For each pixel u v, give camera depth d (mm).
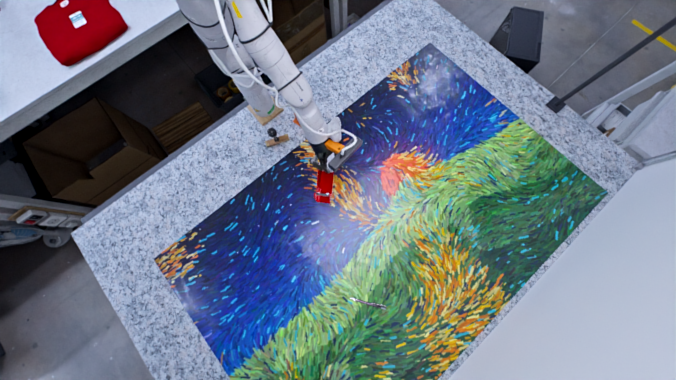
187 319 839
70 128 1608
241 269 877
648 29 2135
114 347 1580
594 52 2085
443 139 990
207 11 464
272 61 497
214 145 1000
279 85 541
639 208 775
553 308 705
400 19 1146
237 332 826
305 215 922
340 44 1116
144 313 846
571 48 2099
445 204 924
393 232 901
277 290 857
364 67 1083
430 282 856
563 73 2038
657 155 957
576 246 848
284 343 816
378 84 1059
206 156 989
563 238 886
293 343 815
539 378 571
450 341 809
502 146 979
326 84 1064
